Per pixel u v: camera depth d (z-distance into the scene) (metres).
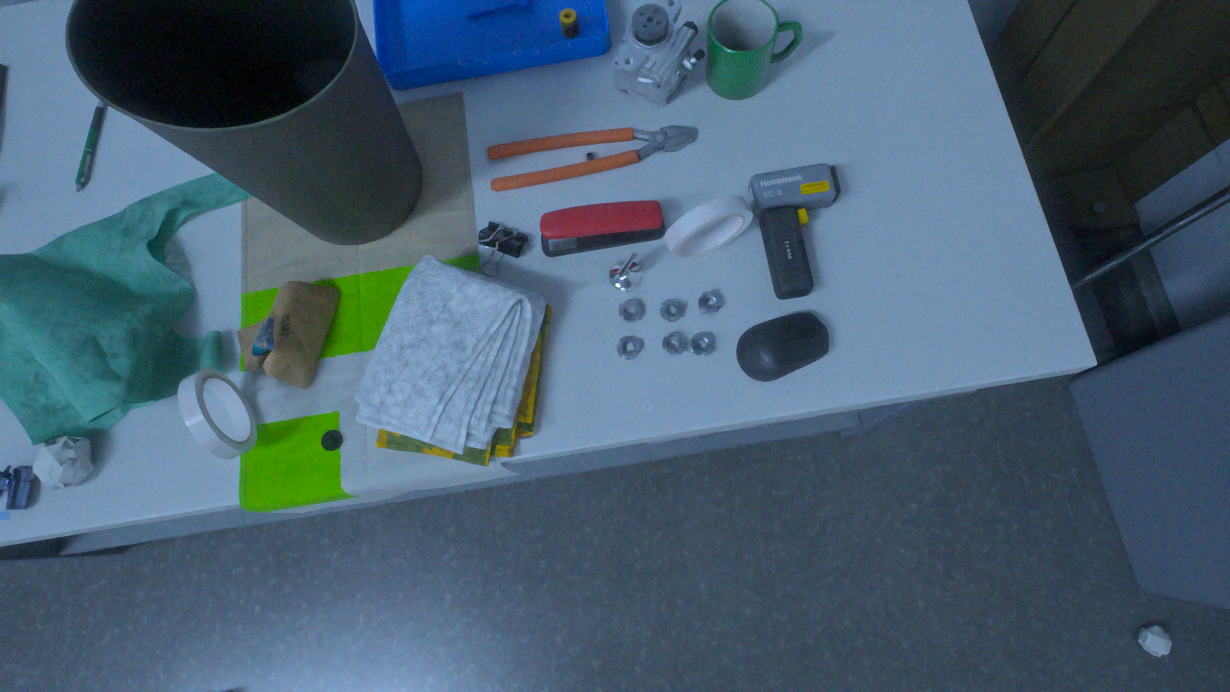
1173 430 1.285
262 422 0.807
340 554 1.599
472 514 1.605
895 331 0.790
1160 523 1.364
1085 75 1.091
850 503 1.559
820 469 1.584
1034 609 1.476
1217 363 1.156
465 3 0.949
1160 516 1.361
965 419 1.594
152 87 0.688
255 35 0.744
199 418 0.711
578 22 0.929
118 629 1.584
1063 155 1.608
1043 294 0.791
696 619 1.513
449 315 0.761
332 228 0.800
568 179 0.870
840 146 0.859
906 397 0.781
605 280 0.830
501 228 0.857
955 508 1.542
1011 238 0.812
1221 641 1.437
